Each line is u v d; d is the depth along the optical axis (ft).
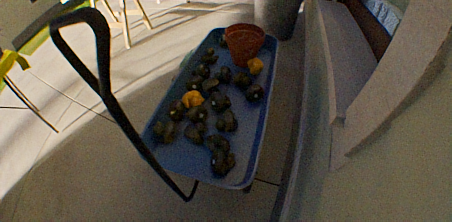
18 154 2.588
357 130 0.803
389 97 0.552
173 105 2.225
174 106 2.148
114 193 2.455
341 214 0.752
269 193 2.533
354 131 0.836
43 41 7.444
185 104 2.317
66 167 2.626
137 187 2.556
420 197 0.270
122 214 2.259
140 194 2.490
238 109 2.474
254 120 2.366
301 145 2.149
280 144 3.025
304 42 4.212
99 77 0.445
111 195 2.428
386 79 0.590
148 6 7.409
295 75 4.071
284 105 3.530
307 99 2.562
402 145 0.445
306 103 2.551
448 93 0.238
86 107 3.590
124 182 2.588
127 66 4.409
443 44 0.215
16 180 2.128
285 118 3.344
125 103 3.611
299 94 3.314
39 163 2.569
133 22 6.288
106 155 2.864
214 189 2.588
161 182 2.632
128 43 4.863
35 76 4.841
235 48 2.628
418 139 0.363
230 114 2.152
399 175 0.411
